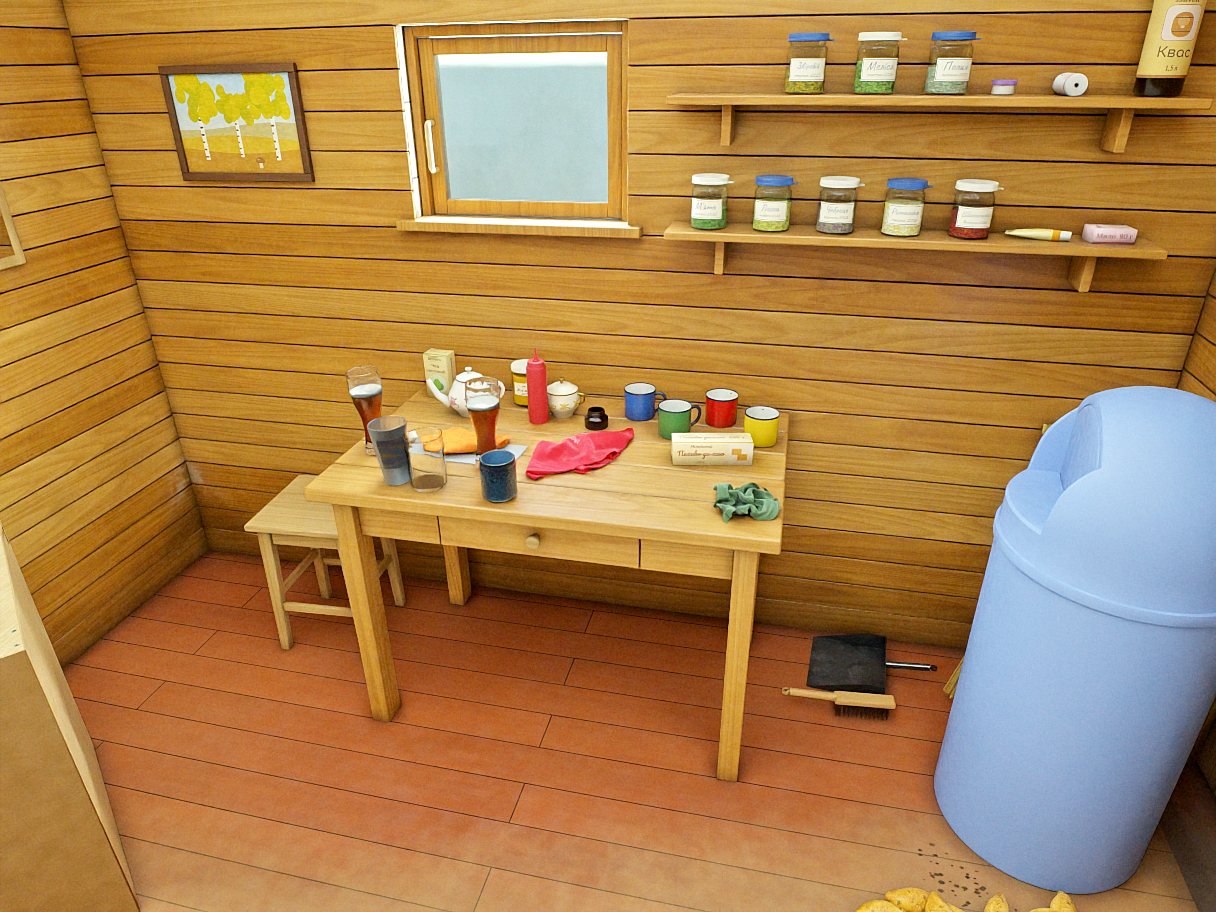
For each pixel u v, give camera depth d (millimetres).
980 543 2245
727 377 2197
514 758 2051
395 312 2339
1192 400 1394
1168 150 1731
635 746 2083
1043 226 1854
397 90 2053
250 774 2009
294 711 2207
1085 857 1637
